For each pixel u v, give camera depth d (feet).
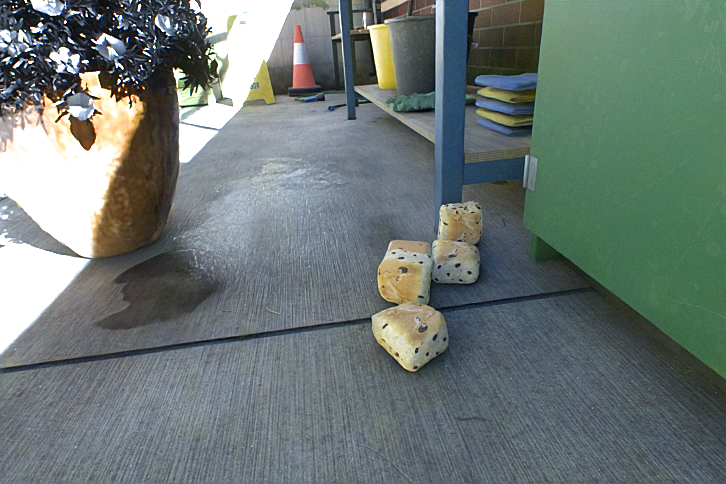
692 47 1.110
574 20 1.565
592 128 1.535
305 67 11.114
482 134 2.743
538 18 4.324
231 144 5.695
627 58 1.334
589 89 1.527
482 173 2.377
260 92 9.850
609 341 1.589
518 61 4.814
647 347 1.544
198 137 6.386
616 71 1.387
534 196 1.993
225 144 5.725
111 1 2.118
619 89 1.383
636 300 1.415
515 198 3.051
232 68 9.665
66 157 2.102
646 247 1.345
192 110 9.809
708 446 1.167
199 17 2.923
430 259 1.810
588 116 1.549
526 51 4.622
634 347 1.549
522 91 2.725
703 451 1.155
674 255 1.242
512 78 2.691
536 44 4.415
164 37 2.223
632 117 1.342
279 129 6.532
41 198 2.210
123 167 2.277
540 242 2.134
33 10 2.180
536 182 1.961
